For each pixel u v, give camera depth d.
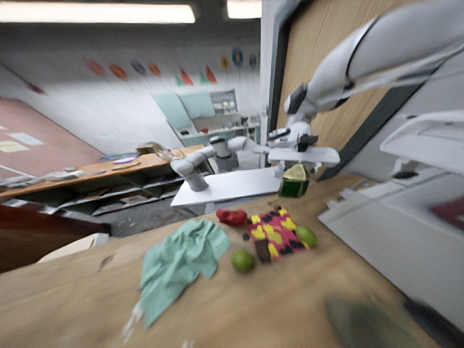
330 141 0.722
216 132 3.022
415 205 0.182
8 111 1.828
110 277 0.316
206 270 0.297
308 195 0.500
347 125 0.602
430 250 0.163
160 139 2.732
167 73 2.277
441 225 0.151
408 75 0.346
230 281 0.275
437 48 0.154
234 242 0.358
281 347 0.191
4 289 0.323
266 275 0.277
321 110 0.378
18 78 1.836
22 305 0.286
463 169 0.102
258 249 0.319
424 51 0.160
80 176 1.110
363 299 0.225
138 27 1.839
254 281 0.270
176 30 1.965
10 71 1.770
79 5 1.101
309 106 0.360
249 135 3.604
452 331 0.173
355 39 0.183
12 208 0.833
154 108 2.646
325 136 0.740
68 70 1.915
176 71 2.292
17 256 0.784
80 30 1.719
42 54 1.739
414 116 0.141
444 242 0.148
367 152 0.521
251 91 2.964
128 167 1.176
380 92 0.454
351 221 0.265
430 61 0.127
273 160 0.332
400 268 0.208
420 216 0.165
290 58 0.755
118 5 1.155
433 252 0.161
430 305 0.188
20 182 1.041
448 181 0.217
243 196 0.713
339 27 0.489
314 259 0.293
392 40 0.164
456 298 0.158
